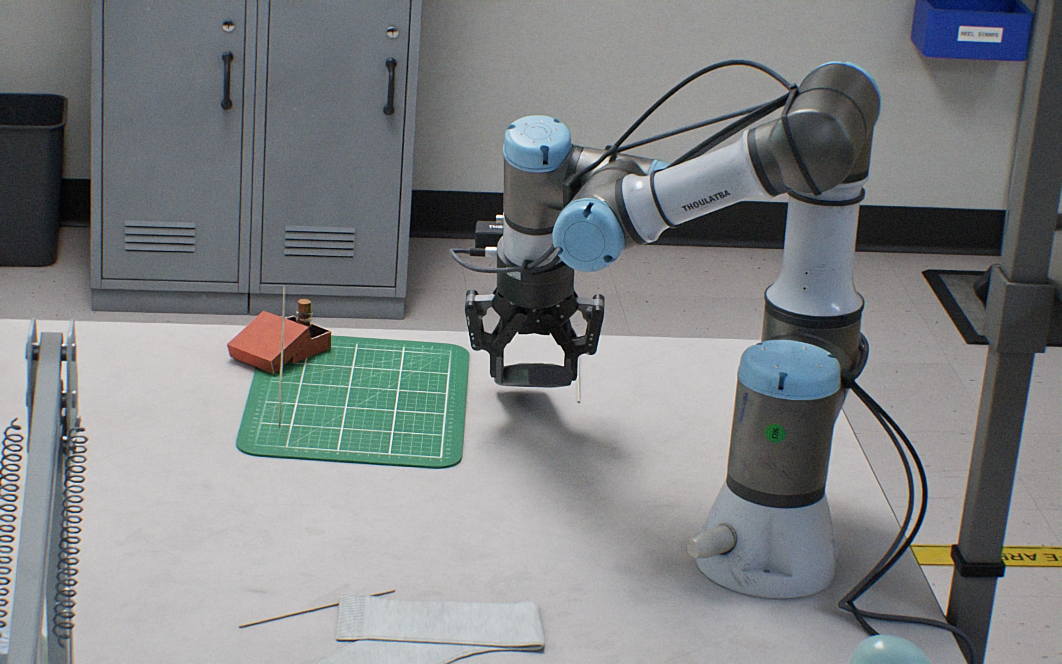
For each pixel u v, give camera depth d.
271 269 4.752
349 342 2.669
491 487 2.382
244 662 2.056
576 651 2.110
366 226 4.735
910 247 5.360
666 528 2.329
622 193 2.191
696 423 2.547
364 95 4.632
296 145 4.658
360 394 2.550
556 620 2.156
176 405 2.502
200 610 2.130
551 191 2.312
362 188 4.704
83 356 2.595
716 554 2.213
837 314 2.261
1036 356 4.879
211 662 2.053
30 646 1.208
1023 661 3.777
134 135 4.622
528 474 2.413
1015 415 2.126
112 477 2.347
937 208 5.332
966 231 5.359
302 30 4.571
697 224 5.296
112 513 2.280
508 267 2.383
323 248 4.745
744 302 5.033
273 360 2.573
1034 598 3.964
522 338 2.718
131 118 4.608
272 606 2.145
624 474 2.428
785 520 2.206
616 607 2.185
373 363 2.623
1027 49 5.073
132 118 4.608
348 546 2.254
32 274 4.912
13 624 1.217
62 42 5.016
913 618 2.192
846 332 2.274
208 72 4.587
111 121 4.607
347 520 2.300
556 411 2.551
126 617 2.110
